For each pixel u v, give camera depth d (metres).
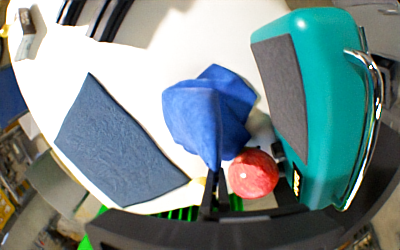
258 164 0.188
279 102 0.155
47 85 0.258
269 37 0.112
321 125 0.090
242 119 0.251
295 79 0.098
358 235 0.896
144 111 0.265
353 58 0.050
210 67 0.218
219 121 0.166
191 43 0.207
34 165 0.513
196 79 0.222
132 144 0.294
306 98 0.095
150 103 0.257
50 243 4.544
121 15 0.178
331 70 0.067
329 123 0.085
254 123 0.254
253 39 0.158
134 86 0.246
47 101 0.278
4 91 0.350
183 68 0.226
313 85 0.082
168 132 0.279
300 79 0.091
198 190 0.268
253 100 0.231
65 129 0.303
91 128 0.291
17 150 1.076
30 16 0.156
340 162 0.098
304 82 0.089
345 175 0.105
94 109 0.268
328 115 0.083
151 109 0.262
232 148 0.246
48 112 0.293
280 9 0.161
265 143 0.269
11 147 1.081
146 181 0.339
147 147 0.293
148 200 0.376
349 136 0.085
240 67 0.216
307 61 0.076
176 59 0.220
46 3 0.153
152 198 0.368
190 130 0.172
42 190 0.506
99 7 0.150
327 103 0.080
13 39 0.143
